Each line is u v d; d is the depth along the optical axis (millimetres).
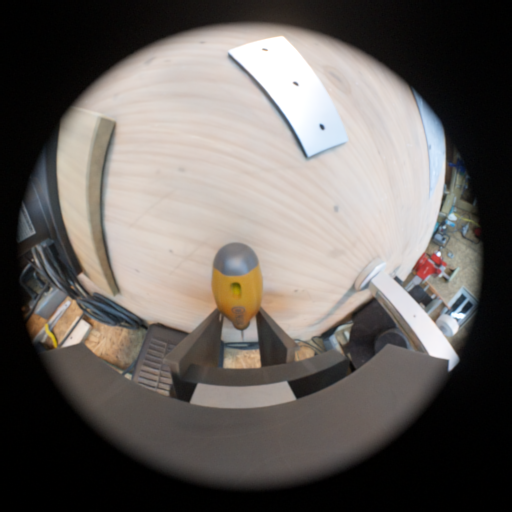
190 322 137
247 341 227
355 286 117
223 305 53
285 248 72
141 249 60
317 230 65
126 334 144
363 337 155
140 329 180
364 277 99
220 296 51
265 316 59
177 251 65
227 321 136
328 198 52
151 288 87
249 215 57
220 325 69
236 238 64
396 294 57
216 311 66
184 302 102
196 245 64
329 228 64
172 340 131
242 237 64
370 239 73
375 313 152
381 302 79
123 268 68
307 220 60
